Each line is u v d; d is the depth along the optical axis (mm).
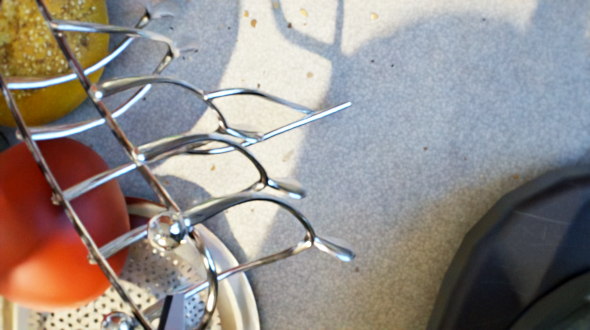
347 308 392
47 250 325
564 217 340
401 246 388
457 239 387
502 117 382
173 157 392
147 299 398
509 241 342
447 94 383
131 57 391
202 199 393
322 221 390
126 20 390
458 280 349
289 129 369
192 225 273
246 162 390
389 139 386
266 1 385
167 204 277
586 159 381
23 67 360
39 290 332
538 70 379
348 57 385
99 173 343
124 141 286
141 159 282
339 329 393
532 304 342
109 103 393
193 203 393
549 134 381
